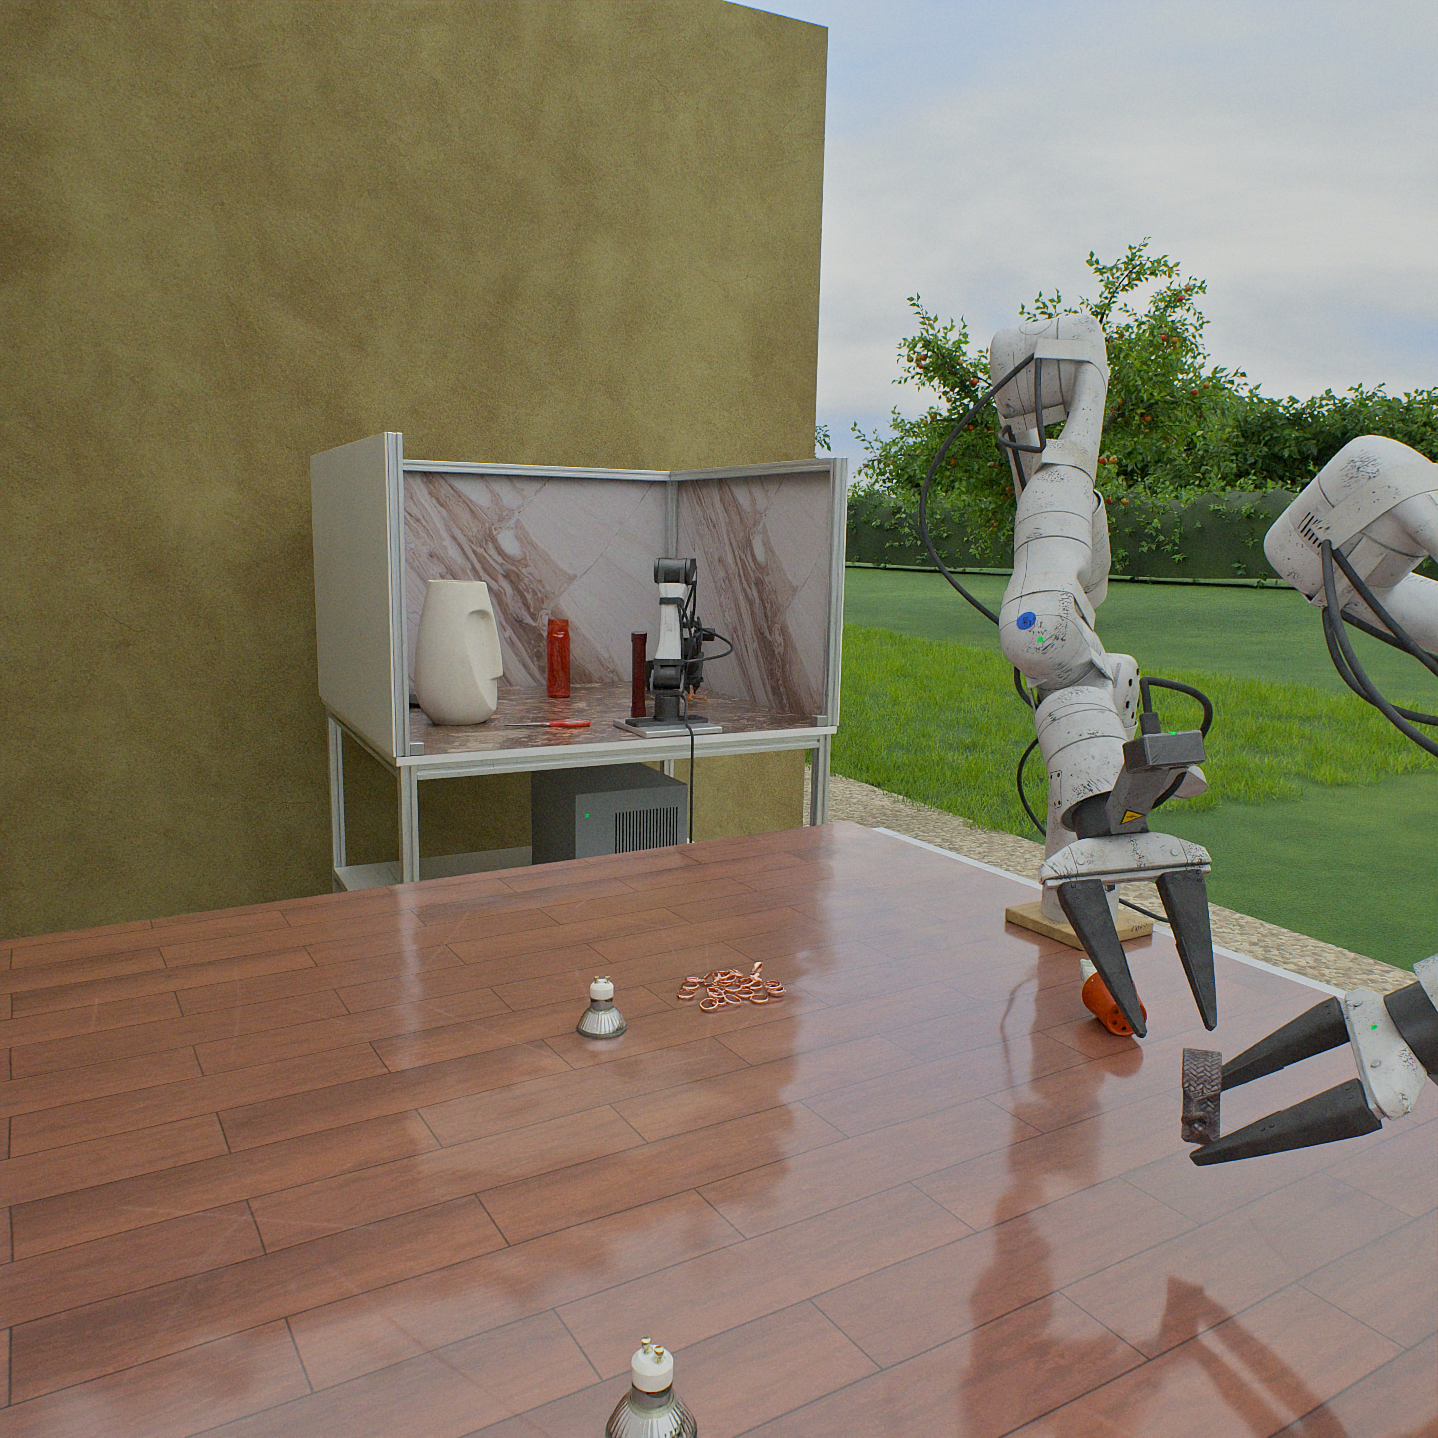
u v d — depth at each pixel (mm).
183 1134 921
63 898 3309
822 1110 978
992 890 1596
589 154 3677
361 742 2846
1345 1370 682
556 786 3145
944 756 6371
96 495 3192
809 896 1555
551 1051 1079
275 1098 981
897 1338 702
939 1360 684
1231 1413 647
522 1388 656
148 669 3319
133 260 3146
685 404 3962
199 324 3244
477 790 3831
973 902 1542
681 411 3959
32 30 2965
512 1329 704
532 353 3691
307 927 1399
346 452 2709
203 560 3342
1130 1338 706
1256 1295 748
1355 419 40358
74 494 3167
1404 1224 830
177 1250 774
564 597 3605
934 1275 763
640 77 3715
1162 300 14954
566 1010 1172
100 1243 780
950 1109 984
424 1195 843
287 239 3313
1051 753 964
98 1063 1039
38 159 3013
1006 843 4657
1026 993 1237
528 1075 1031
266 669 3467
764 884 1604
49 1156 885
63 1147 898
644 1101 988
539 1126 943
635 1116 962
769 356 4082
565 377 3753
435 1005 1178
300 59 3258
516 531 3502
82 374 3132
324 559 3080
